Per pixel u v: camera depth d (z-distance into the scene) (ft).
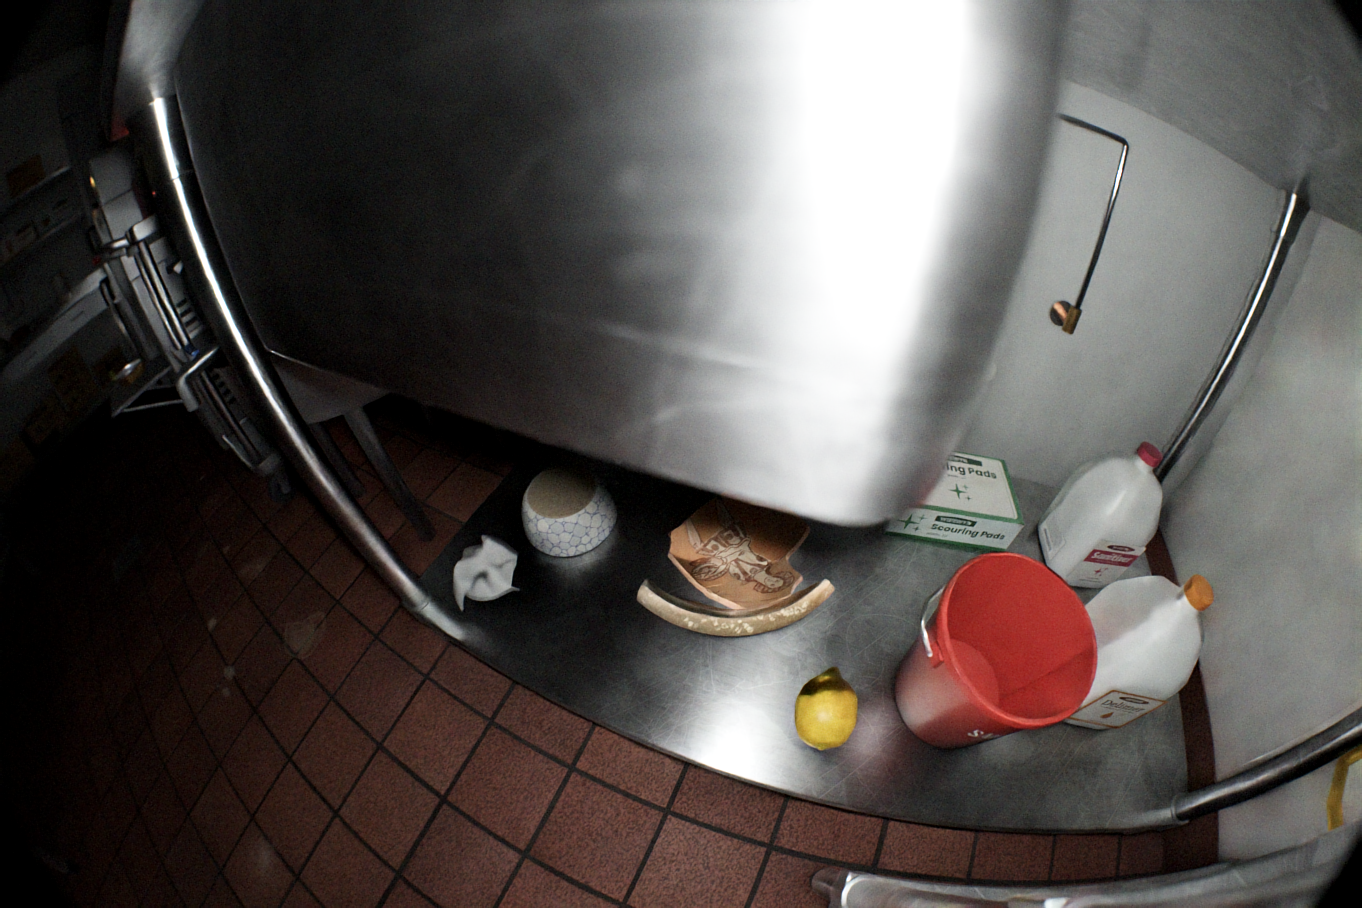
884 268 0.252
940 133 0.187
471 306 0.416
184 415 4.351
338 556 2.663
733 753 1.429
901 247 0.239
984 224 0.216
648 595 1.698
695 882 1.354
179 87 0.328
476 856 1.368
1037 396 2.181
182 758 1.206
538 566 2.097
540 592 1.985
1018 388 2.213
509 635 1.807
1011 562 1.344
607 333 0.374
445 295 0.420
